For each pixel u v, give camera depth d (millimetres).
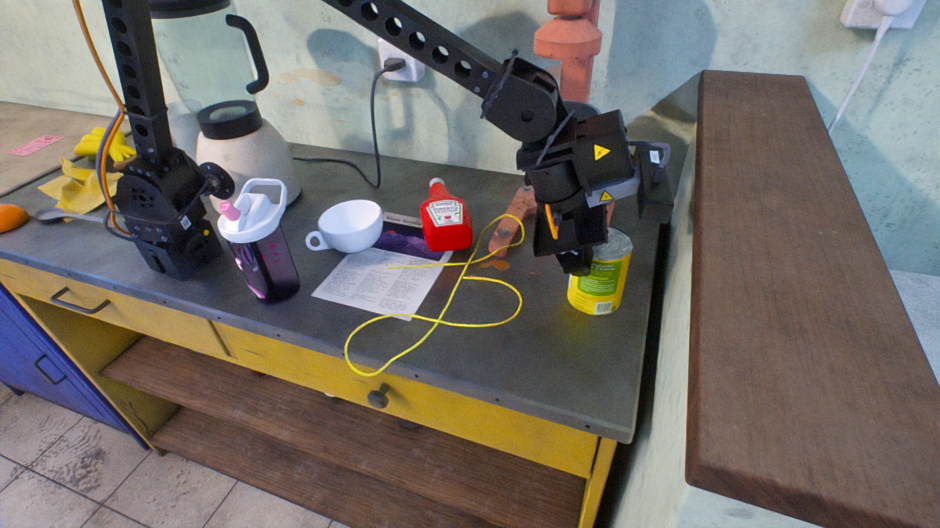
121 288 778
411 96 964
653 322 805
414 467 1002
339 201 932
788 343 326
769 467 261
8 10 1231
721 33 712
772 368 311
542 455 658
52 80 1341
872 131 720
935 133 694
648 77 784
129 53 587
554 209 567
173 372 1229
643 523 473
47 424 1598
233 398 1158
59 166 1116
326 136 1108
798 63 701
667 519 362
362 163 1049
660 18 728
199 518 1337
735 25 700
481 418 656
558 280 725
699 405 293
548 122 498
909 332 328
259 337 745
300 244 829
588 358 609
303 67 1014
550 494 946
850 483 253
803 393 296
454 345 636
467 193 932
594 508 705
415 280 740
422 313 685
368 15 506
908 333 328
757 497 266
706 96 662
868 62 624
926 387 295
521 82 478
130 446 1520
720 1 689
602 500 1204
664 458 429
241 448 1387
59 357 1216
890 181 752
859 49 666
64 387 1372
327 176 1012
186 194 718
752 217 439
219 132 811
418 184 968
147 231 721
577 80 715
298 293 731
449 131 982
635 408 553
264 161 846
